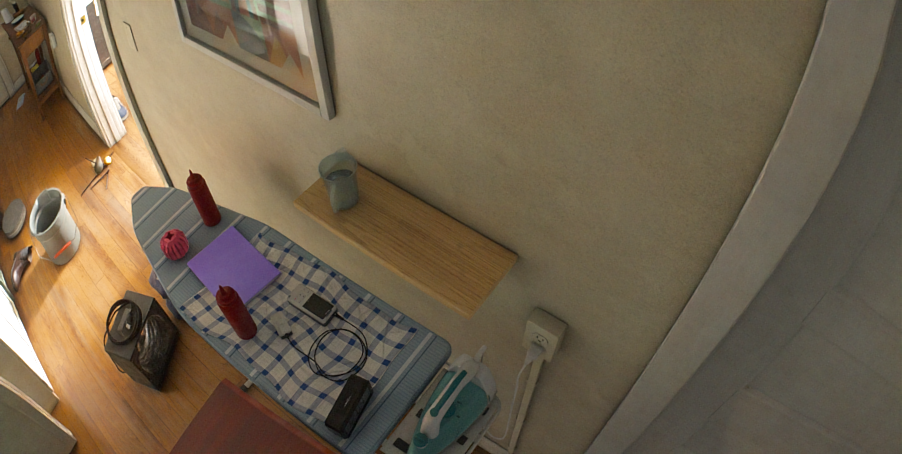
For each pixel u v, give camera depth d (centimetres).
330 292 140.9
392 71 91.5
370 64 93.7
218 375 215.2
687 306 82.3
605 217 84.1
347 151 117.8
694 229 74.5
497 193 96.4
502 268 102.5
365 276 157.9
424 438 111.6
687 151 67.0
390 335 133.9
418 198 112.9
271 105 125.6
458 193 103.3
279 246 149.0
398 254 104.1
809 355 86.6
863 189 60.1
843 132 48.5
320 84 103.0
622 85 66.8
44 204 239.6
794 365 90.8
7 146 306.8
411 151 103.5
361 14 86.5
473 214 104.9
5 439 138.3
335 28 92.8
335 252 160.0
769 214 62.1
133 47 162.1
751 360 96.1
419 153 102.4
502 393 155.5
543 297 109.2
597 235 87.9
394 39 86.0
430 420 109.9
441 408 110.7
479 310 129.2
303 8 90.6
